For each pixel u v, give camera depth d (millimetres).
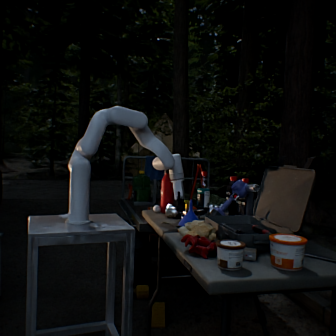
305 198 1342
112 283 1941
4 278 2927
